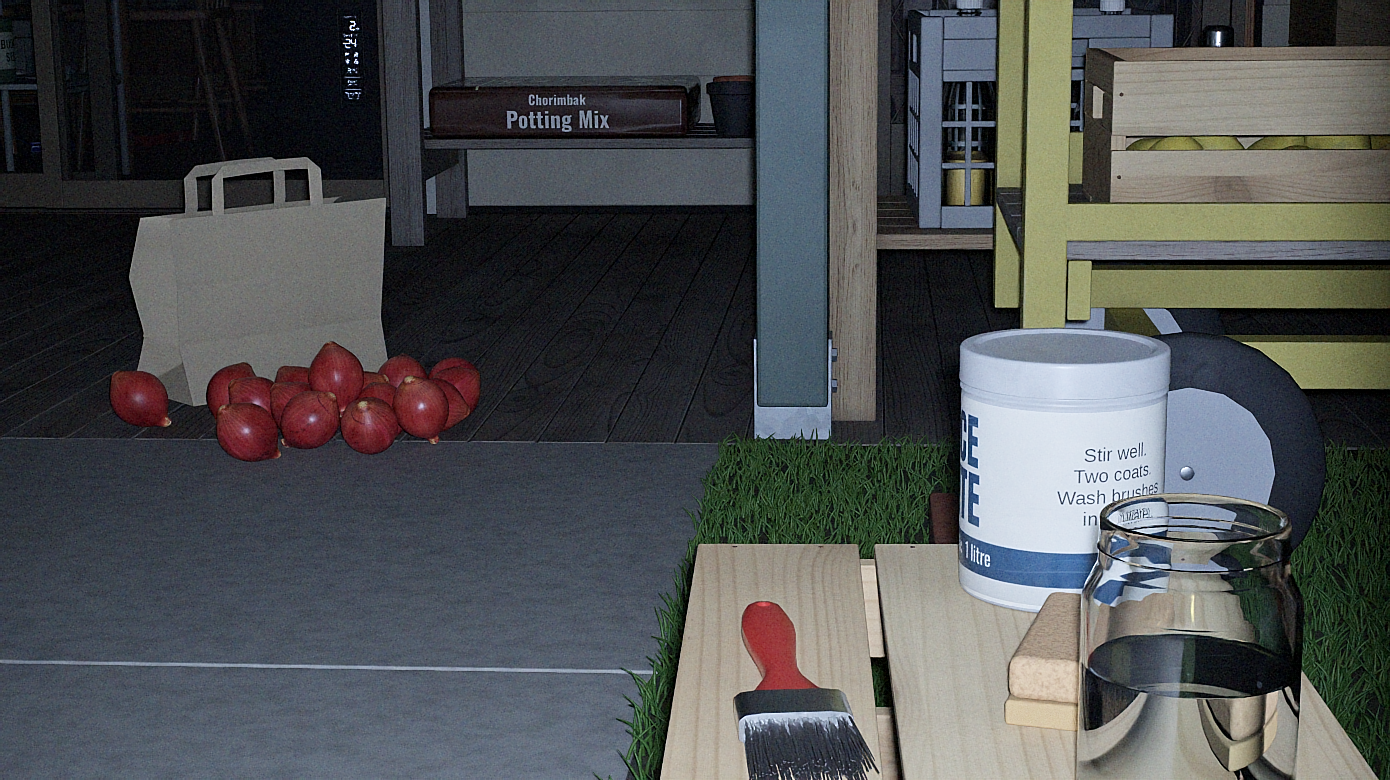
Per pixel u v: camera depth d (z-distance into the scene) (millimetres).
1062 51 1967
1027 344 1151
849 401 2817
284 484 2520
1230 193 2089
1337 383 2008
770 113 2622
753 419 2838
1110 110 2101
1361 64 2054
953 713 974
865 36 2719
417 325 3581
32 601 2075
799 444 2654
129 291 3978
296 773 1632
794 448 2617
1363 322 3508
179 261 2963
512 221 4940
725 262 4258
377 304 3148
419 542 2266
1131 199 2098
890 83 4917
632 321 3596
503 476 2547
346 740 1700
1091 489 1099
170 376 3043
